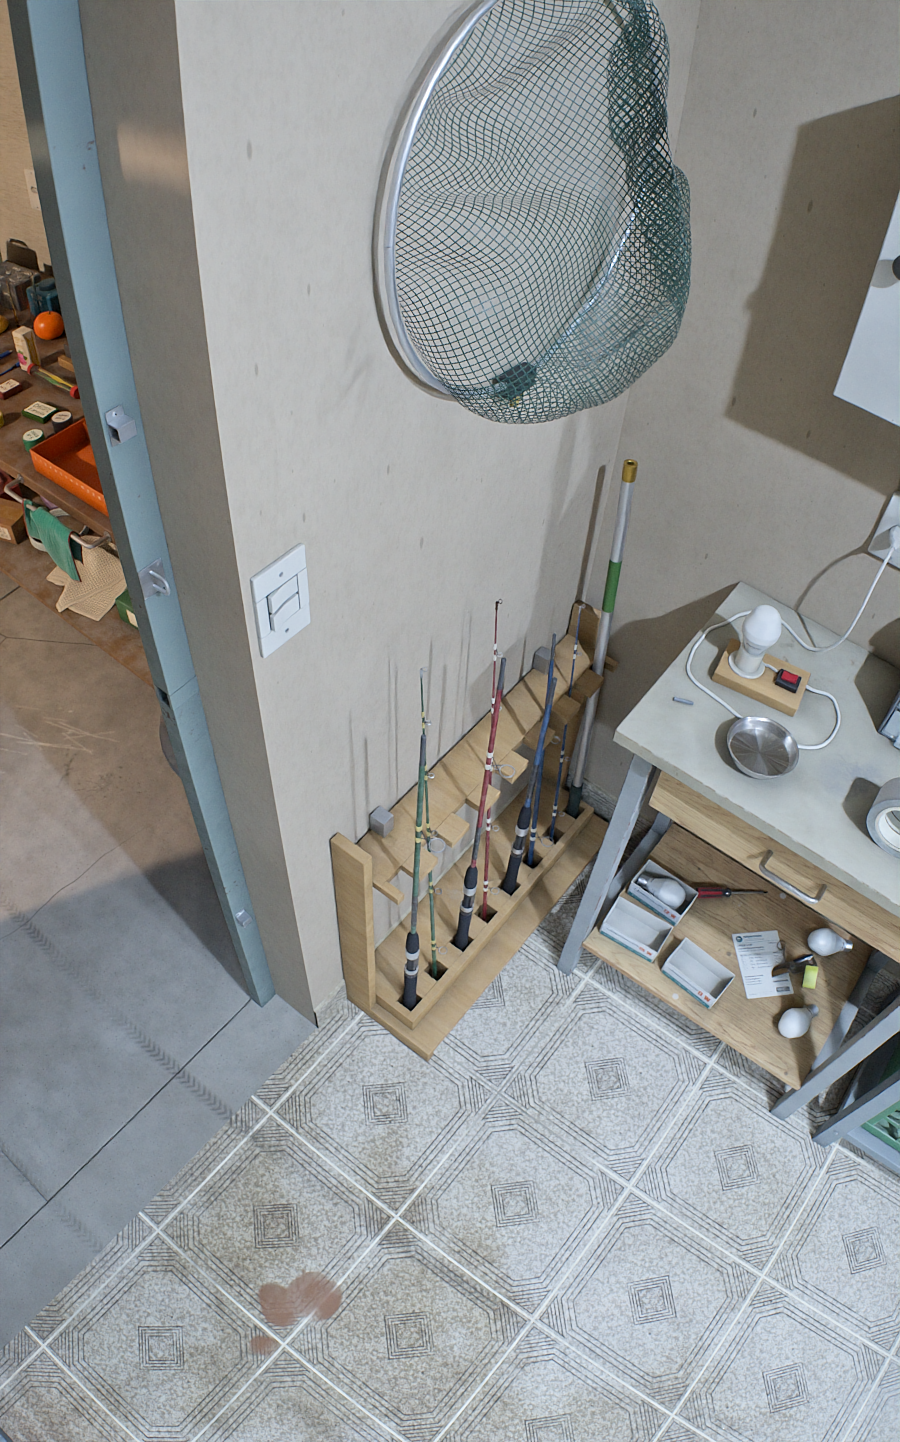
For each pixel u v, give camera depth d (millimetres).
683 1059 1888
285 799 1255
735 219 1162
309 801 1318
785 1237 1644
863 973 1847
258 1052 1868
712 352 1327
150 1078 1816
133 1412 1392
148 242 676
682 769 1301
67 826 2190
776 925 1898
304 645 1088
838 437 1278
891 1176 1715
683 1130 1790
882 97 919
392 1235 1644
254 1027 1902
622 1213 1681
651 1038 1918
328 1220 1657
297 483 913
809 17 904
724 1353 1500
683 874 1972
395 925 1961
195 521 906
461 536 1267
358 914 1568
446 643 1416
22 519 2492
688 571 1633
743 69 1005
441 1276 1597
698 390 1387
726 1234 1651
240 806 1338
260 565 936
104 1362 1447
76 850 2150
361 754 1378
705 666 1429
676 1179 1725
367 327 863
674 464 1508
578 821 2147
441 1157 1747
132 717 2412
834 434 1280
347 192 735
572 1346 1516
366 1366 1482
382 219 790
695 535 1573
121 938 2013
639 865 2004
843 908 1291
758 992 1800
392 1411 1430
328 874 1519
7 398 1901
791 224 1115
